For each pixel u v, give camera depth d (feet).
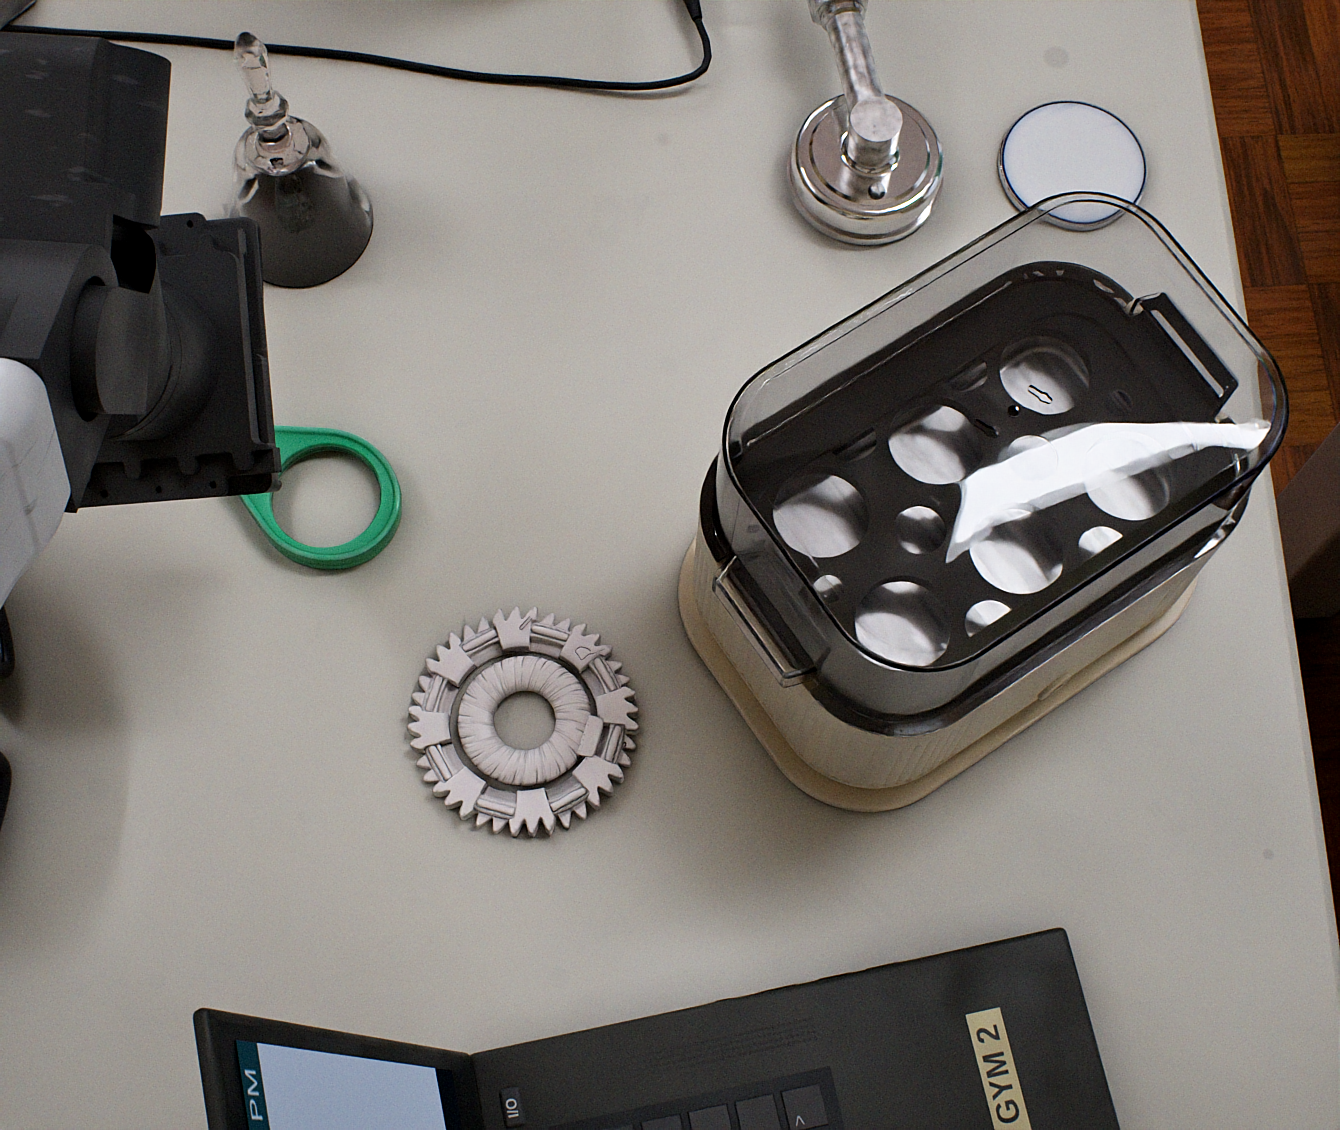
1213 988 2.622
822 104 2.991
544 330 2.935
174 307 2.157
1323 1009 2.615
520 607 2.788
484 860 2.667
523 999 2.605
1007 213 3.015
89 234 1.876
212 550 2.810
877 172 2.941
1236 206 5.765
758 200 3.015
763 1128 2.499
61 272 1.708
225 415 2.285
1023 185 3.012
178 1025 2.585
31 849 2.661
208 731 2.721
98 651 2.757
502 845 2.674
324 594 2.790
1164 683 2.765
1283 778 2.721
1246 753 2.733
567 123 3.056
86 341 1.724
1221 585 2.816
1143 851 2.684
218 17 3.113
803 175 2.949
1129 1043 2.597
